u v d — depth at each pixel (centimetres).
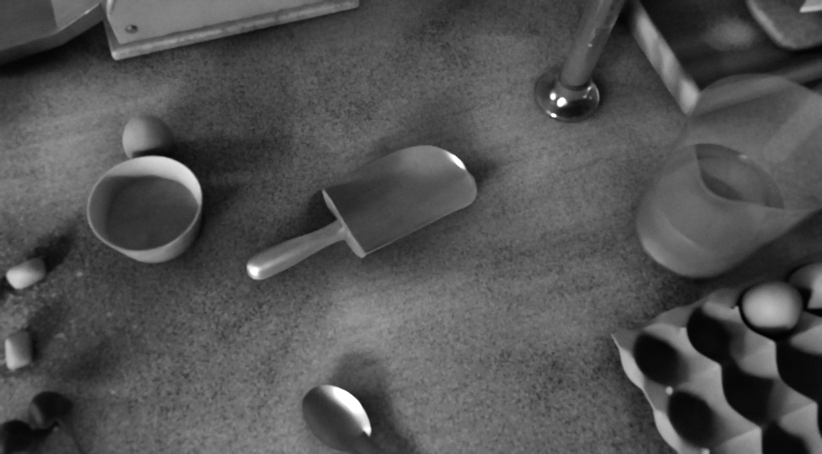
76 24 66.5
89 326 57.5
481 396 56.6
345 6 73.6
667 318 57.6
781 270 60.2
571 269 62.2
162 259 59.4
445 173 65.6
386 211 63.5
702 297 61.7
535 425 55.8
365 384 56.5
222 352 57.1
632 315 60.5
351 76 70.5
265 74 70.0
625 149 68.3
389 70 71.1
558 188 65.9
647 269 62.6
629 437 55.8
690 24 74.7
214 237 61.7
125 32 67.9
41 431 53.7
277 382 56.2
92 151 64.9
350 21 73.8
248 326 58.2
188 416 54.7
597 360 58.5
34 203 62.2
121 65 69.5
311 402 54.8
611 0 57.6
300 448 54.0
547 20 75.3
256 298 59.3
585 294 61.2
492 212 64.3
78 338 57.0
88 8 67.7
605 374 58.0
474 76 71.4
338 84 70.0
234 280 59.9
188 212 60.8
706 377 54.9
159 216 60.5
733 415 54.3
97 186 58.6
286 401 55.6
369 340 58.2
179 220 60.4
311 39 72.4
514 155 67.3
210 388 55.7
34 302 58.2
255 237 61.9
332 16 73.9
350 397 54.9
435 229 63.2
